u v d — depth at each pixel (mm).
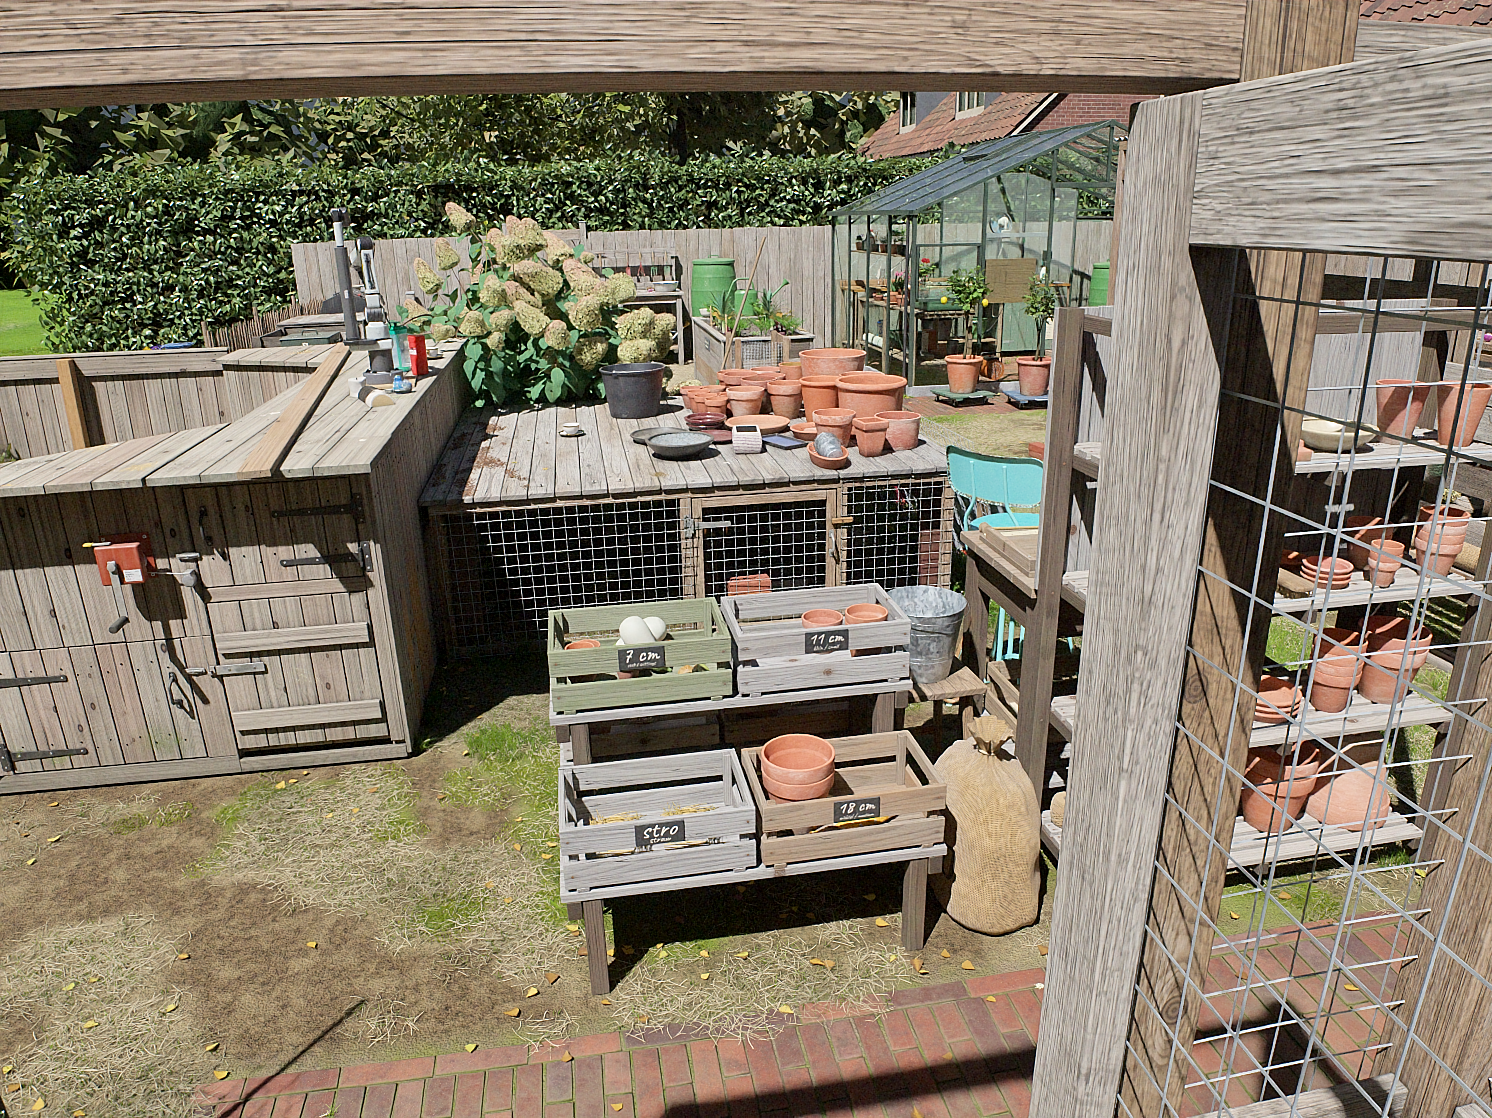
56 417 5589
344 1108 2032
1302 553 2648
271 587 3120
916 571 4977
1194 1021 730
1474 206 321
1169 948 700
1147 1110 754
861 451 4414
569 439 4889
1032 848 2408
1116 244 7336
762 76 476
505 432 5092
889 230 9973
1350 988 2272
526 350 6159
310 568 3122
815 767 2302
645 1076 2107
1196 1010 726
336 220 4027
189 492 2984
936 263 13040
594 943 2287
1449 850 794
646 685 2415
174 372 5655
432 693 3808
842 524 4235
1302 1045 2123
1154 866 622
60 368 5434
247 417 3695
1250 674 633
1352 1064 2066
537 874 2781
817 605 2716
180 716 3205
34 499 2910
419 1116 2016
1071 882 659
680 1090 2070
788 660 2622
